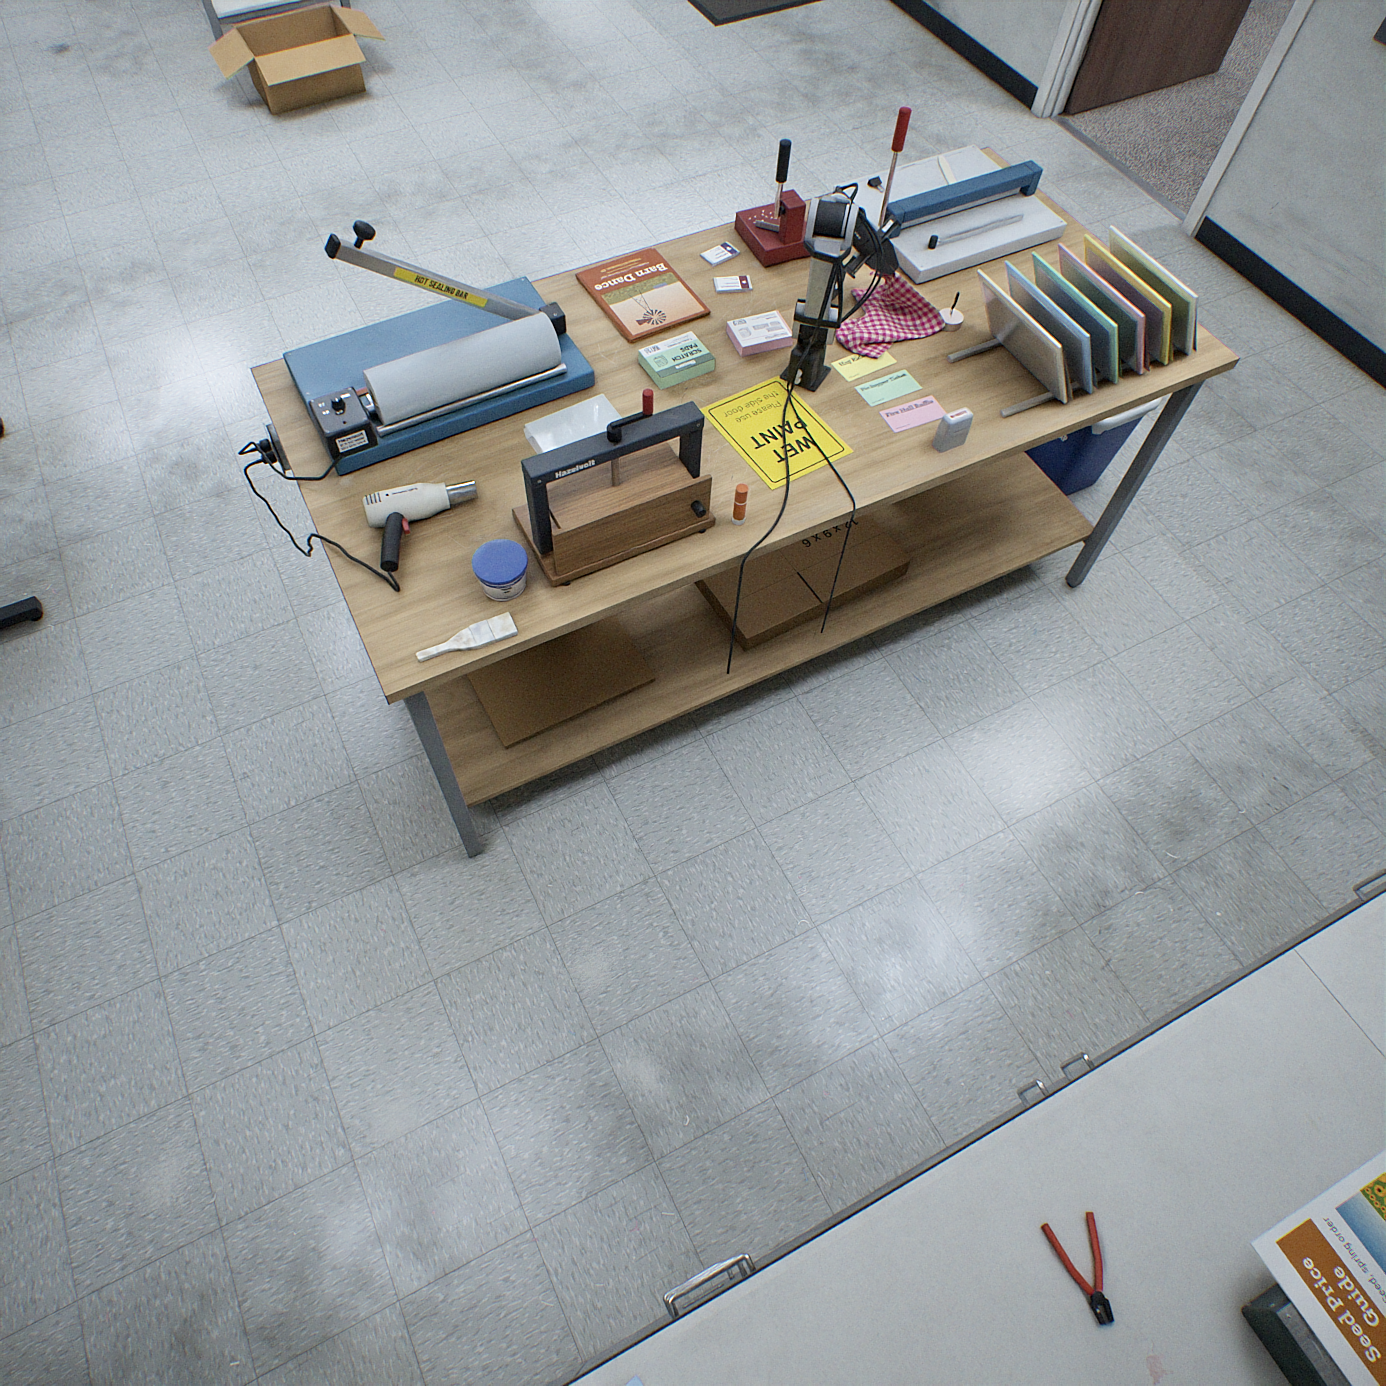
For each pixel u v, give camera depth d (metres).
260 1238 2.122
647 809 2.661
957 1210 1.364
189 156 4.260
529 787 2.692
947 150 4.330
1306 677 2.899
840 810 2.664
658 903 2.525
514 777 2.463
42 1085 2.280
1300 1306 1.230
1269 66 3.481
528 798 2.675
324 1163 2.201
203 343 3.624
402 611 1.889
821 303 2.026
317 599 3.016
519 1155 2.214
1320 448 3.394
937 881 2.561
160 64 4.660
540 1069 2.312
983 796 2.689
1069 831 2.637
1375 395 3.536
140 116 4.423
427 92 4.544
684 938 2.478
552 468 1.746
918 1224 1.354
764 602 2.671
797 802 2.676
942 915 2.514
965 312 2.365
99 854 2.579
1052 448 3.170
